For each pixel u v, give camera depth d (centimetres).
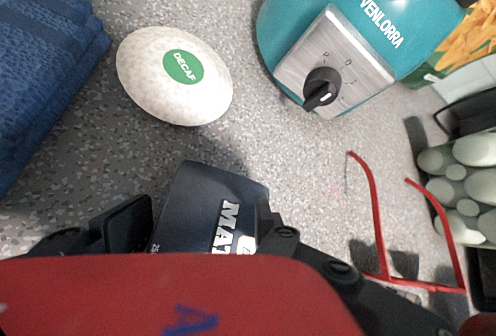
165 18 17.6
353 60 15.0
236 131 18.1
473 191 26.0
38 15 11.1
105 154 12.9
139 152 13.9
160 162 14.3
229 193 12.5
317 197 20.8
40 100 10.5
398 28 14.0
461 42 29.6
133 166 13.5
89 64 13.2
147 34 15.2
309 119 23.4
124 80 13.8
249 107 19.5
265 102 20.7
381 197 26.2
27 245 10.4
